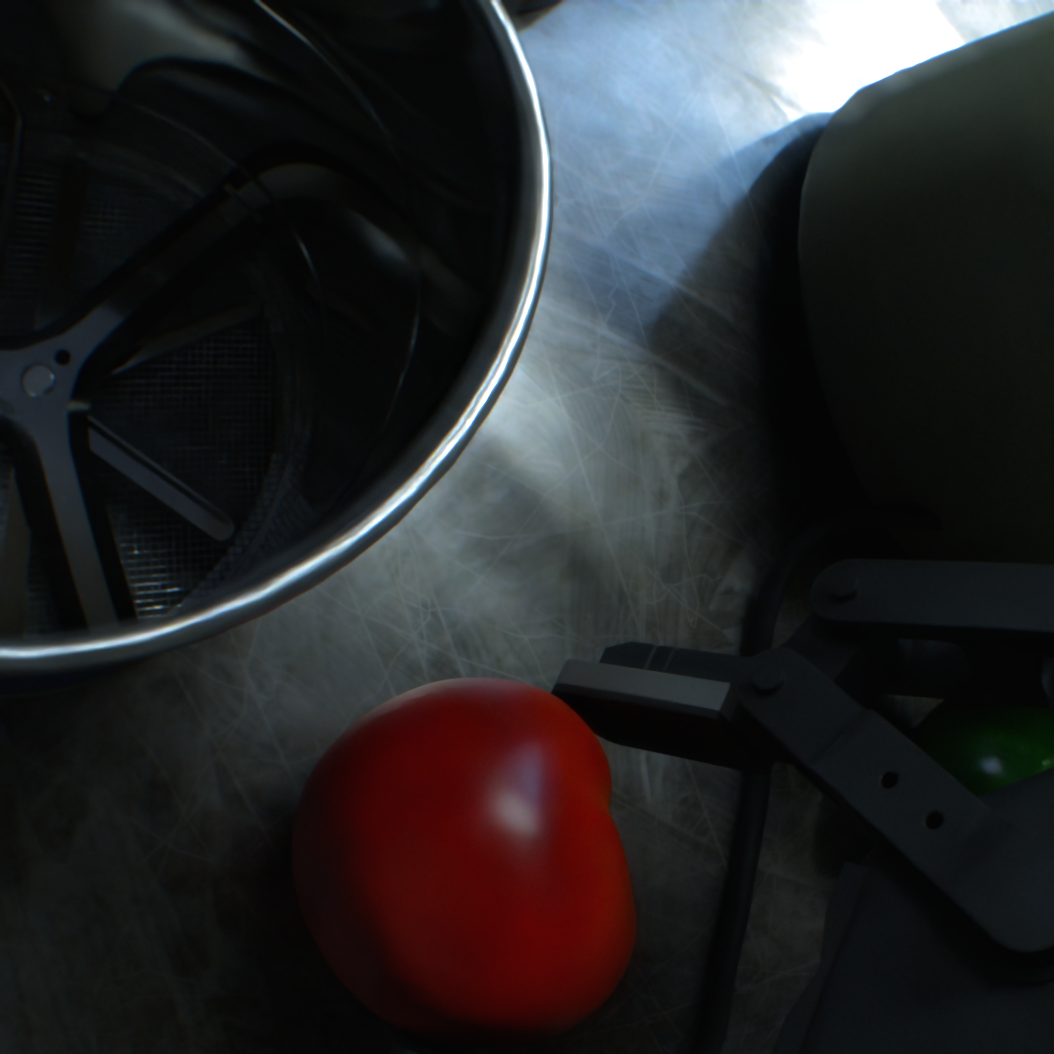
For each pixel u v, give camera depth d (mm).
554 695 179
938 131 201
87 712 151
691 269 231
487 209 104
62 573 131
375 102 109
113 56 109
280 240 145
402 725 149
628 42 212
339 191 127
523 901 144
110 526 138
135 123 124
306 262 144
